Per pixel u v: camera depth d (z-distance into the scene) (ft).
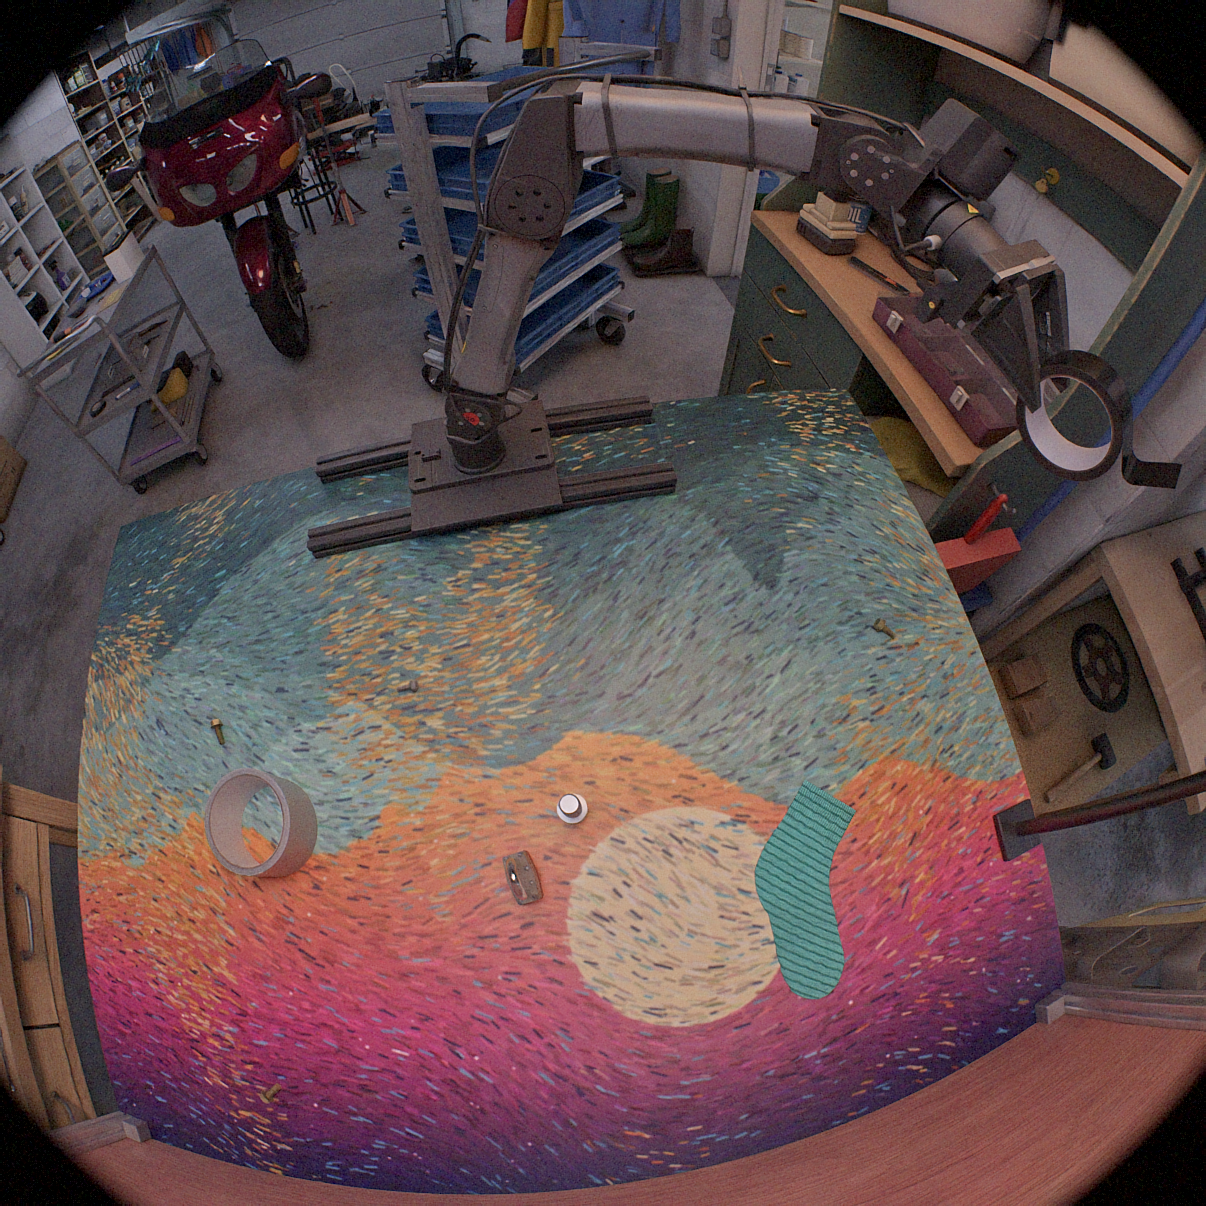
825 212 2.912
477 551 2.214
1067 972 1.856
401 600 2.123
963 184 0.890
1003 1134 0.769
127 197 10.156
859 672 1.966
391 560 2.205
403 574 2.175
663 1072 1.375
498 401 1.834
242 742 1.865
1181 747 2.090
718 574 2.154
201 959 1.476
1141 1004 0.862
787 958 1.528
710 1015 1.461
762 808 1.763
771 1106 1.292
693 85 0.949
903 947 1.513
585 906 1.636
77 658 4.949
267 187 4.572
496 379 1.741
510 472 2.210
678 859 1.699
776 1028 1.426
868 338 2.664
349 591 2.145
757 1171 1.091
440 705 1.938
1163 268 1.062
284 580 2.175
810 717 1.897
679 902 1.636
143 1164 0.813
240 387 6.825
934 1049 1.319
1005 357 1.059
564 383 6.484
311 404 6.522
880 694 1.925
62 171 5.779
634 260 7.557
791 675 1.968
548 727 1.902
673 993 1.501
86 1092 1.416
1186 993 0.722
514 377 6.556
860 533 2.236
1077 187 1.691
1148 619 2.450
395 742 1.878
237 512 2.349
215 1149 1.083
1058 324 0.974
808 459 2.413
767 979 1.506
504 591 2.134
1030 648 4.327
